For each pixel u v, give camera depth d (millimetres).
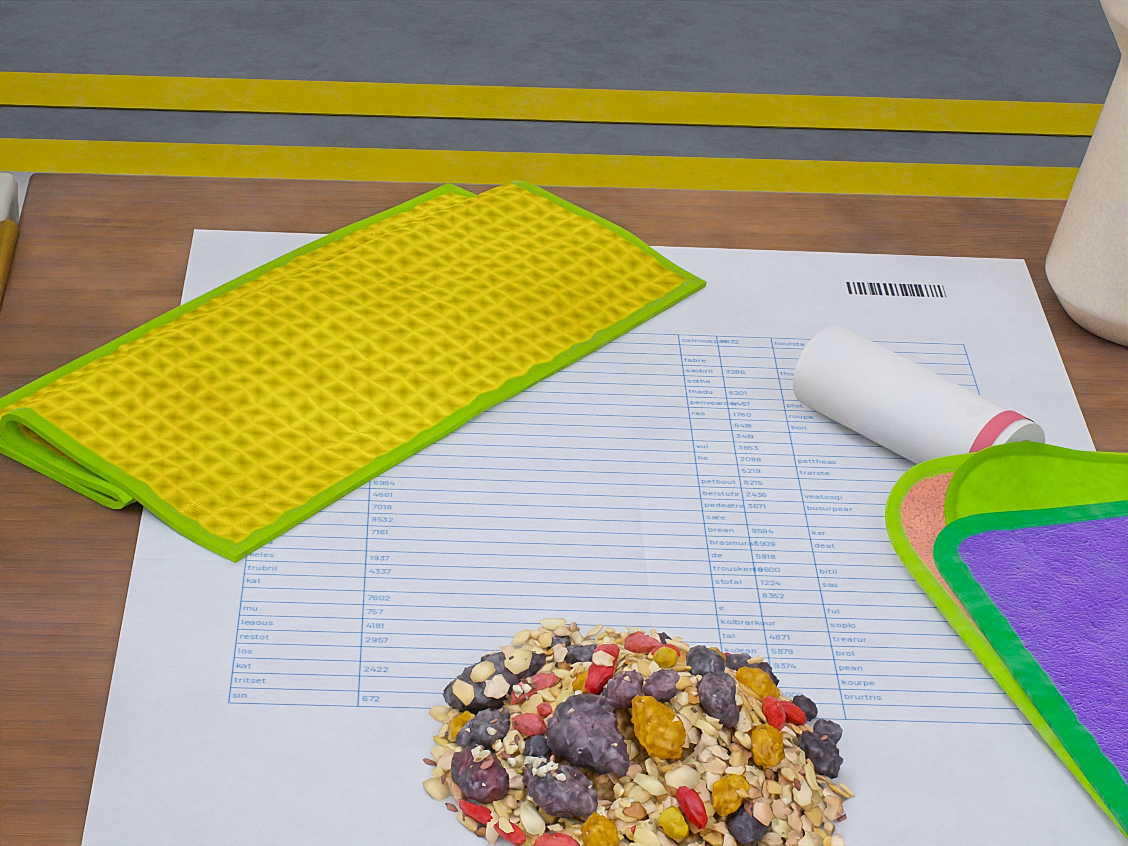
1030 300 973
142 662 760
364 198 1014
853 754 742
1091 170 938
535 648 768
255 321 898
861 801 725
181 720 738
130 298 939
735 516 841
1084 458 859
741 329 943
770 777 714
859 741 747
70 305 932
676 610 796
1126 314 935
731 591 806
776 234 1008
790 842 701
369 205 1010
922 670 777
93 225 984
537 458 863
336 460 851
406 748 733
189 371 872
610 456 867
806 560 822
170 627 775
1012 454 836
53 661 759
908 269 989
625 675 708
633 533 830
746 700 725
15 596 785
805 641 786
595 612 793
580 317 934
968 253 1004
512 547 819
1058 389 920
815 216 1023
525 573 808
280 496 832
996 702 766
